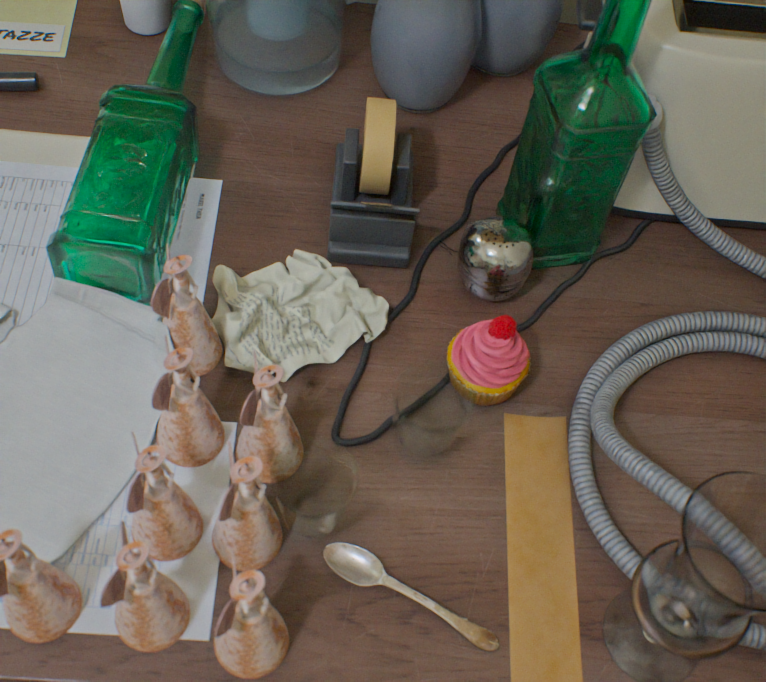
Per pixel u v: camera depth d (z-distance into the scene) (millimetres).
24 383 787
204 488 758
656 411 830
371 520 758
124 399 788
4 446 758
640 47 794
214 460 770
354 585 730
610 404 782
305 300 854
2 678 676
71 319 820
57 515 734
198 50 997
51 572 660
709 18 824
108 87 960
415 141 961
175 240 874
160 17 987
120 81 966
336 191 894
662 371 851
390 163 836
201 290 850
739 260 901
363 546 746
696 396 841
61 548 720
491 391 786
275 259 874
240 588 607
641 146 835
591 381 820
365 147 830
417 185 933
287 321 817
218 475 764
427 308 862
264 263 871
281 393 710
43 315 820
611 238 921
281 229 892
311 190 918
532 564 751
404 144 863
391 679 698
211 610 711
